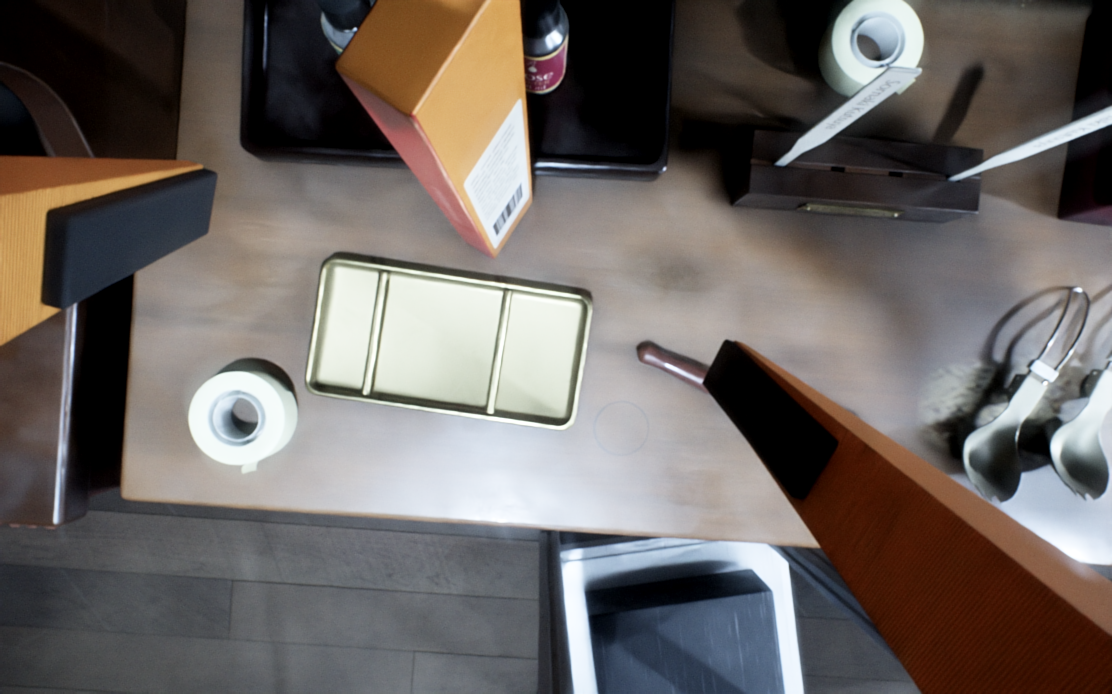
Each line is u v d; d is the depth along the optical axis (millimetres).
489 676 1244
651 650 998
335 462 371
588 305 362
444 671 1241
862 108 260
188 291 367
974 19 377
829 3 374
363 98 149
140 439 368
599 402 375
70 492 374
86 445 384
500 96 186
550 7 290
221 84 365
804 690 1263
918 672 54
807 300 378
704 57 373
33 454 366
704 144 374
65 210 51
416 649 1238
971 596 51
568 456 375
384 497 373
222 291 367
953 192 346
